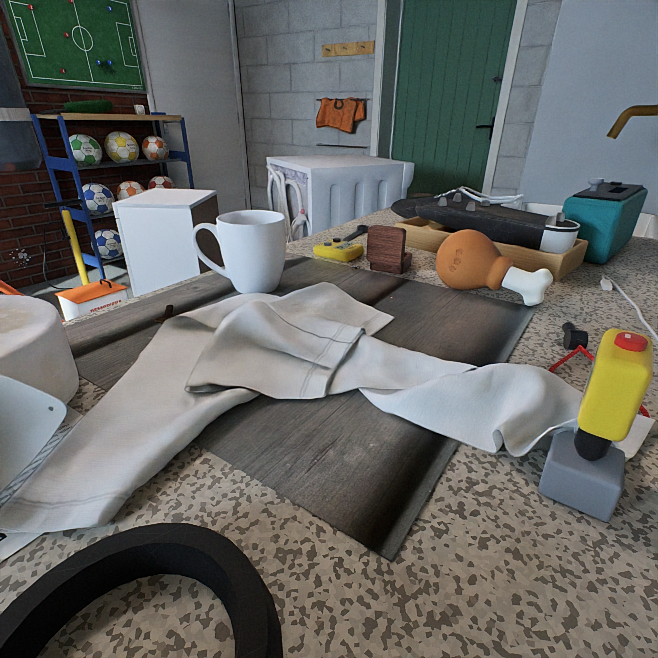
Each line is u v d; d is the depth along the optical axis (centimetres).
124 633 20.6
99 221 324.9
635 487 28.8
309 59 354.0
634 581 23.2
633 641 20.7
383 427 33.4
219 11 364.6
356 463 30.0
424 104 340.4
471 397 34.0
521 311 53.2
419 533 25.3
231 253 53.2
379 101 333.0
